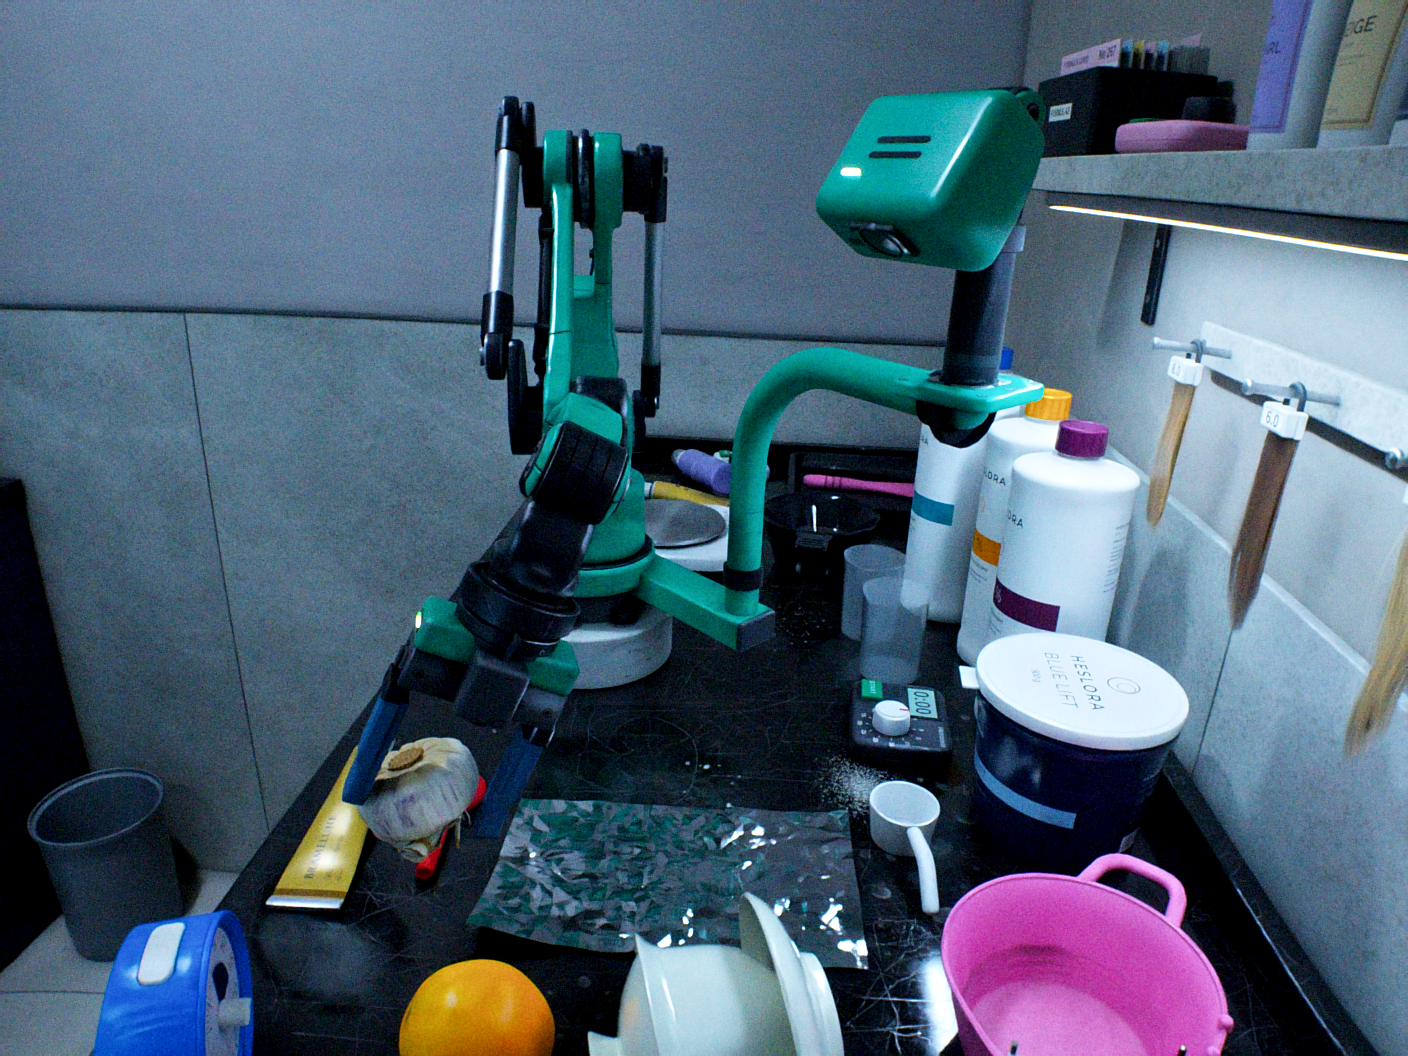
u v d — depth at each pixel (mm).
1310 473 524
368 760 430
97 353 1390
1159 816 625
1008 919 478
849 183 424
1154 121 563
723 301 1319
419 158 1274
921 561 880
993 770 575
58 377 1407
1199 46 618
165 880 1557
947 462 835
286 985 466
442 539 1467
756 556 673
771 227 1280
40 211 1327
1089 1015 463
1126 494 624
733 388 1353
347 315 1346
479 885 542
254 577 1511
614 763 658
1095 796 538
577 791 628
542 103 1241
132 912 1506
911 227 393
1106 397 854
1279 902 507
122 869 1471
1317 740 485
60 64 1253
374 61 1232
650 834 587
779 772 656
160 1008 356
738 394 1355
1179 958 439
